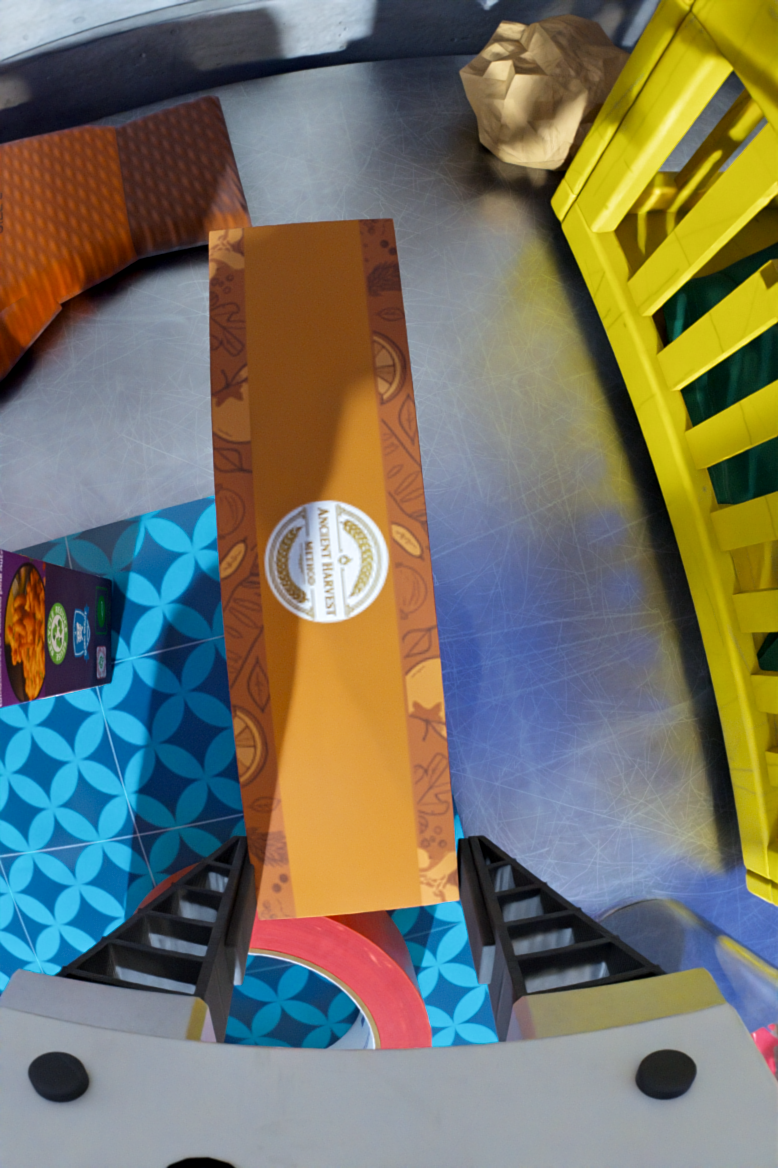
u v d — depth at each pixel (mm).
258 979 236
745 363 251
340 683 121
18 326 233
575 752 255
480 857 119
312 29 264
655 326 259
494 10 268
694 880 255
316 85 271
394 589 123
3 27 196
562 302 270
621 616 261
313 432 124
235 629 120
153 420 253
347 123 270
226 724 244
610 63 215
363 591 123
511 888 116
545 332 268
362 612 122
